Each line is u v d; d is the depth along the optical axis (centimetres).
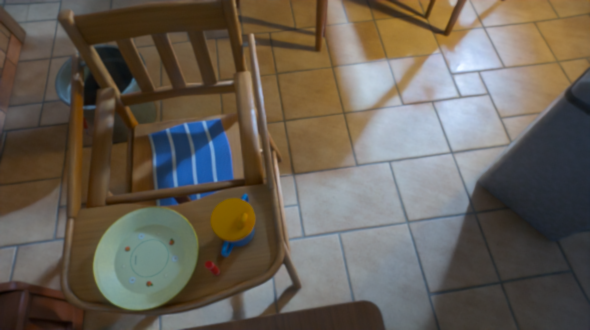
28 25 202.9
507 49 193.2
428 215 153.9
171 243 73.2
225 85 99.1
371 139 170.0
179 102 179.7
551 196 132.5
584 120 105.9
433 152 166.8
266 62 190.4
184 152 101.0
